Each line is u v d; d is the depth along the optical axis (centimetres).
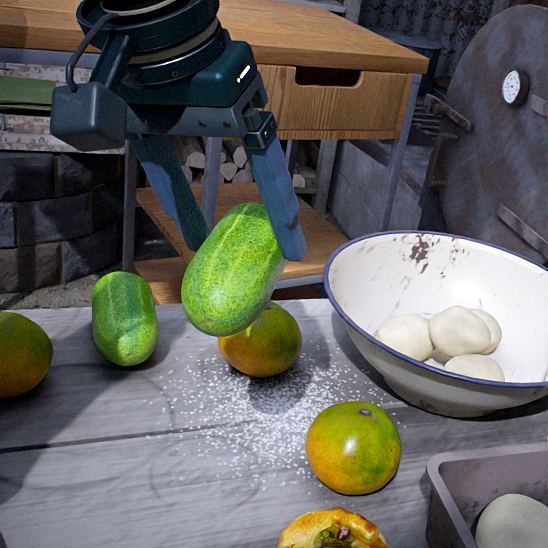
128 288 66.5
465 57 171.4
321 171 297.6
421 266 82.0
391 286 79.8
